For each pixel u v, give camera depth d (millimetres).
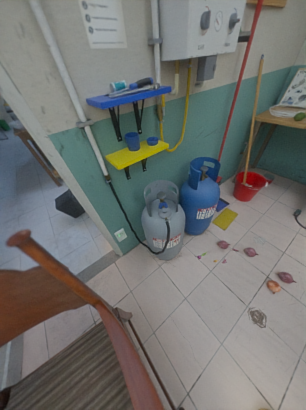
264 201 1589
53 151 539
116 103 453
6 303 333
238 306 960
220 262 1171
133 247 1331
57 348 895
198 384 748
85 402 438
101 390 450
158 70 580
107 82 527
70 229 1559
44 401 449
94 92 519
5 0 326
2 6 328
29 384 499
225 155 1486
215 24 502
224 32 541
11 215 1805
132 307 1010
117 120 623
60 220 1667
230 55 815
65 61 434
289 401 688
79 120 537
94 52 463
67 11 387
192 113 876
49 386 474
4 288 309
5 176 2548
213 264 1165
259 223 1397
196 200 992
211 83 840
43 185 2228
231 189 1775
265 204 1558
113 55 496
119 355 388
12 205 1946
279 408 677
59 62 410
